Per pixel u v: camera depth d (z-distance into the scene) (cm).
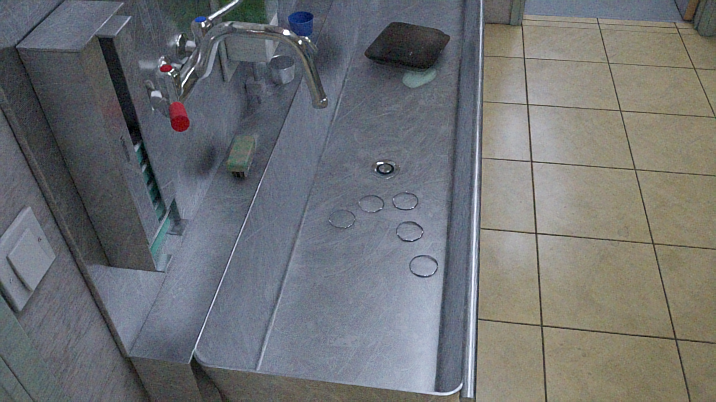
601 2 369.9
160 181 86.5
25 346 71.9
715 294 213.4
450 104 183.5
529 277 221.8
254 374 95.2
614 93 301.6
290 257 142.3
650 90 302.6
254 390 100.0
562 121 286.7
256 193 123.5
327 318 130.1
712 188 251.5
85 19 69.5
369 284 136.2
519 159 268.3
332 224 149.0
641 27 347.2
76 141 73.9
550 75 314.6
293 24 164.8
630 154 268.4
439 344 124.5
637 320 207.0
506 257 228.9
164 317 102.4
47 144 73.0
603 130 281.0
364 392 94.0
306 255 142.9
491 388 191.1
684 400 185.6
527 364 196.6
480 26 167.8
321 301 133.3
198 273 109.0
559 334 204.2
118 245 86.0
